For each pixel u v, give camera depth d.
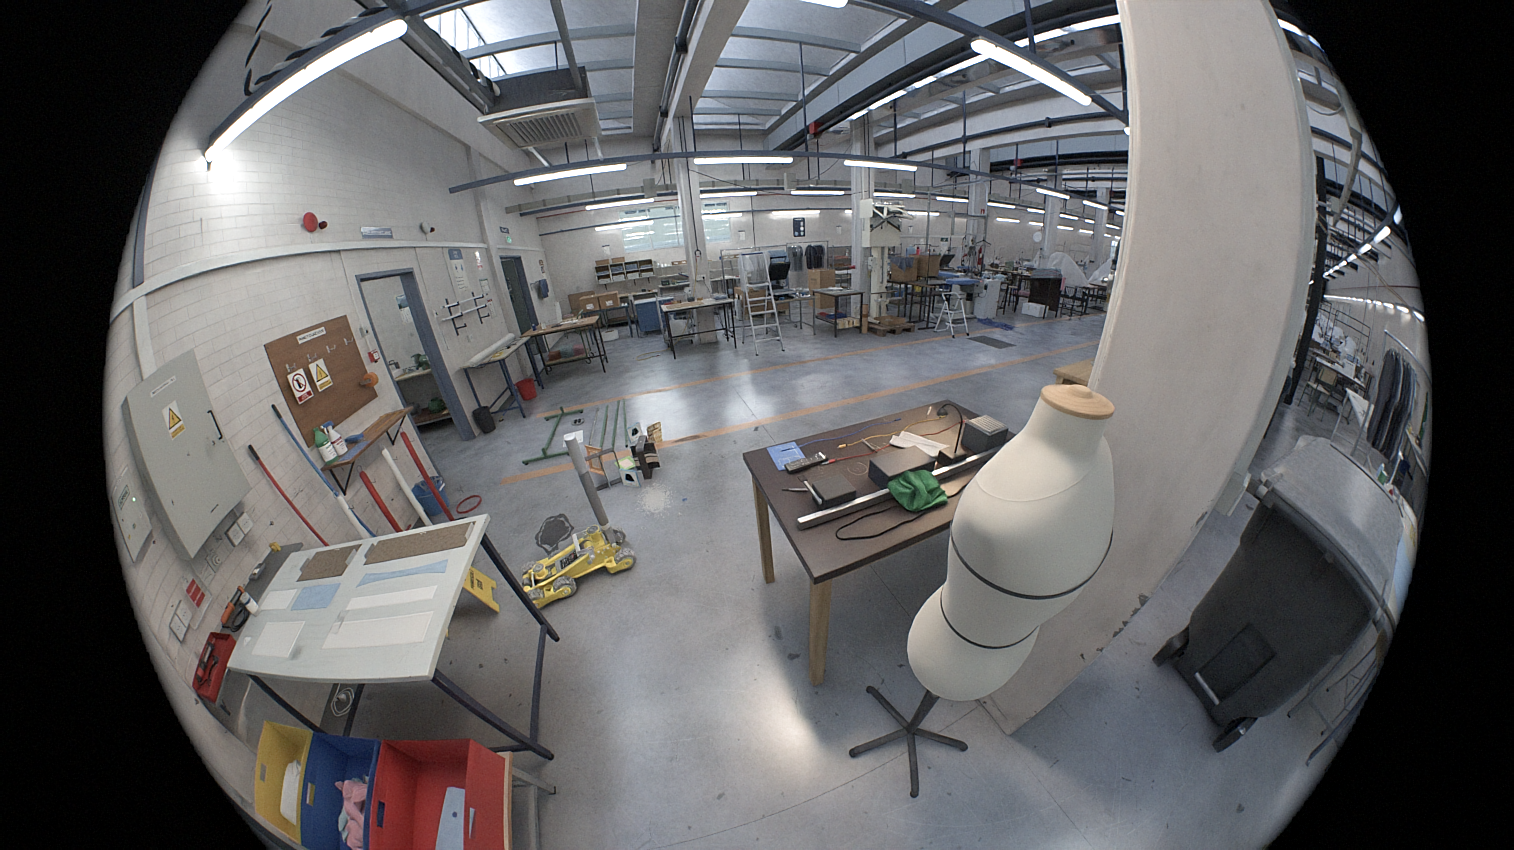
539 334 4.867
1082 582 0.412
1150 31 0.270
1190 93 0.275
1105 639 0.659
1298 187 0.164
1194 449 0.461
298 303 1.346
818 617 1.059
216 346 0.694
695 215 5.591
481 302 4.400
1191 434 0.464
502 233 5.427
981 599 0.478
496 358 3.703
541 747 0.992
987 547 0.413
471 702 0.765
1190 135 0.316
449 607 0.819
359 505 1.757
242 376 0.896
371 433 1.880
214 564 0.513
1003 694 1.022
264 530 0.923
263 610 0.592
